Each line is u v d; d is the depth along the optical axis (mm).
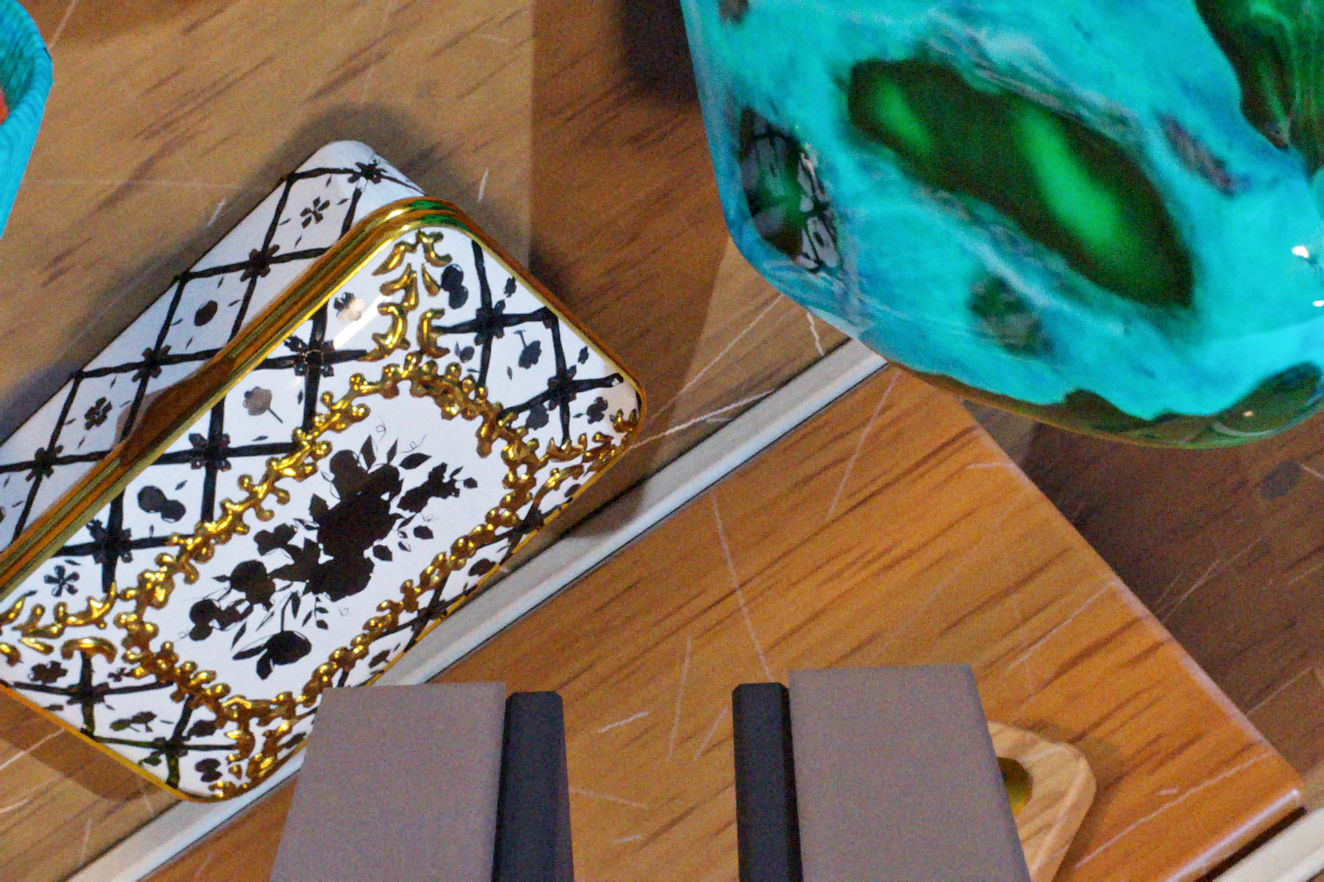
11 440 316
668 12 327
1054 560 341
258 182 315
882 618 344
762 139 292
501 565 332
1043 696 331
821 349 368
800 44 282
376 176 307
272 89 309
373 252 299
